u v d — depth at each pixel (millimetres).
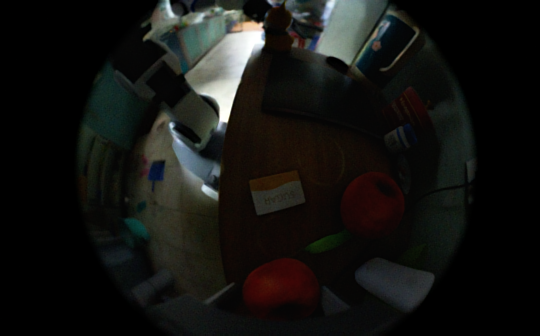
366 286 60
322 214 117
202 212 767
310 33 1868
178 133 271
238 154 122
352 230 80
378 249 111
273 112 141
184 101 237
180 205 746
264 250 101
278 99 136
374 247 111
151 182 729
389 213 56
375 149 153
